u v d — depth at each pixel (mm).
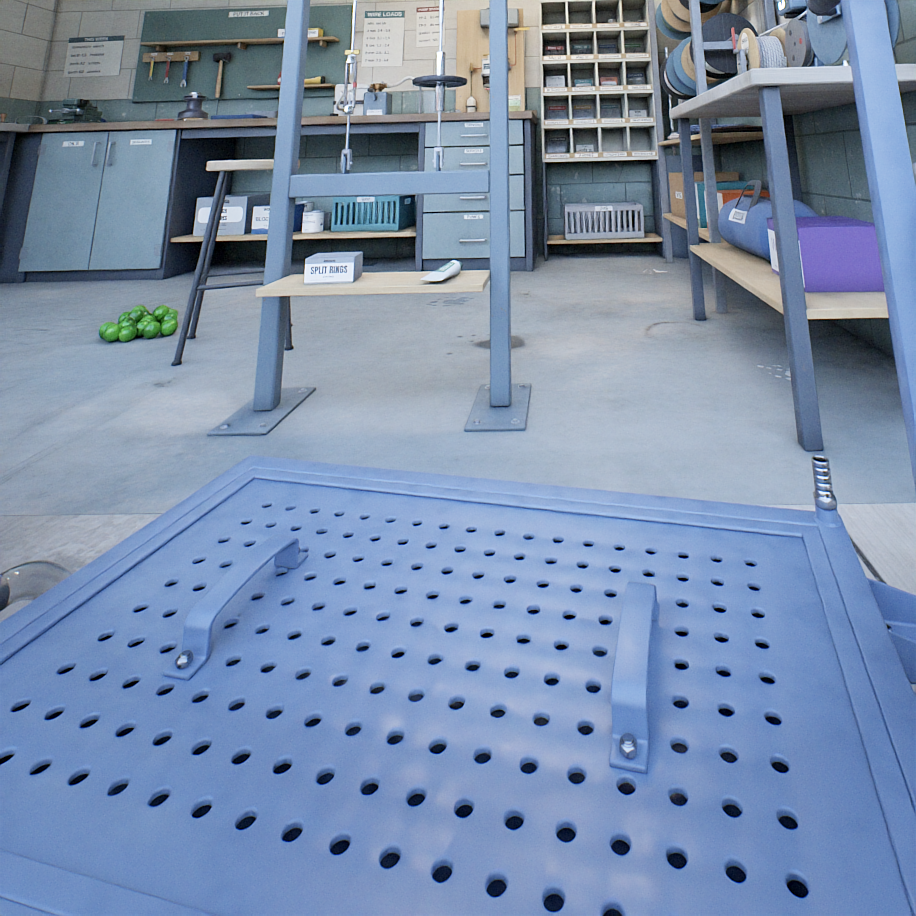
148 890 349
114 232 3419
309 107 4237
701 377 1645
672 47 4271
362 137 4175
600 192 4040
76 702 475
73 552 954
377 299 2721
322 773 418
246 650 522
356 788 404
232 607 574
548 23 4327
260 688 484
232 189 4112
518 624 544
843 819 377
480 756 527
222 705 469
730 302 2490
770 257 1816
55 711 471
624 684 443
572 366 1760
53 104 4293
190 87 4274
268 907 340
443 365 1799
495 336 1498
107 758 429
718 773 407
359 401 1539
